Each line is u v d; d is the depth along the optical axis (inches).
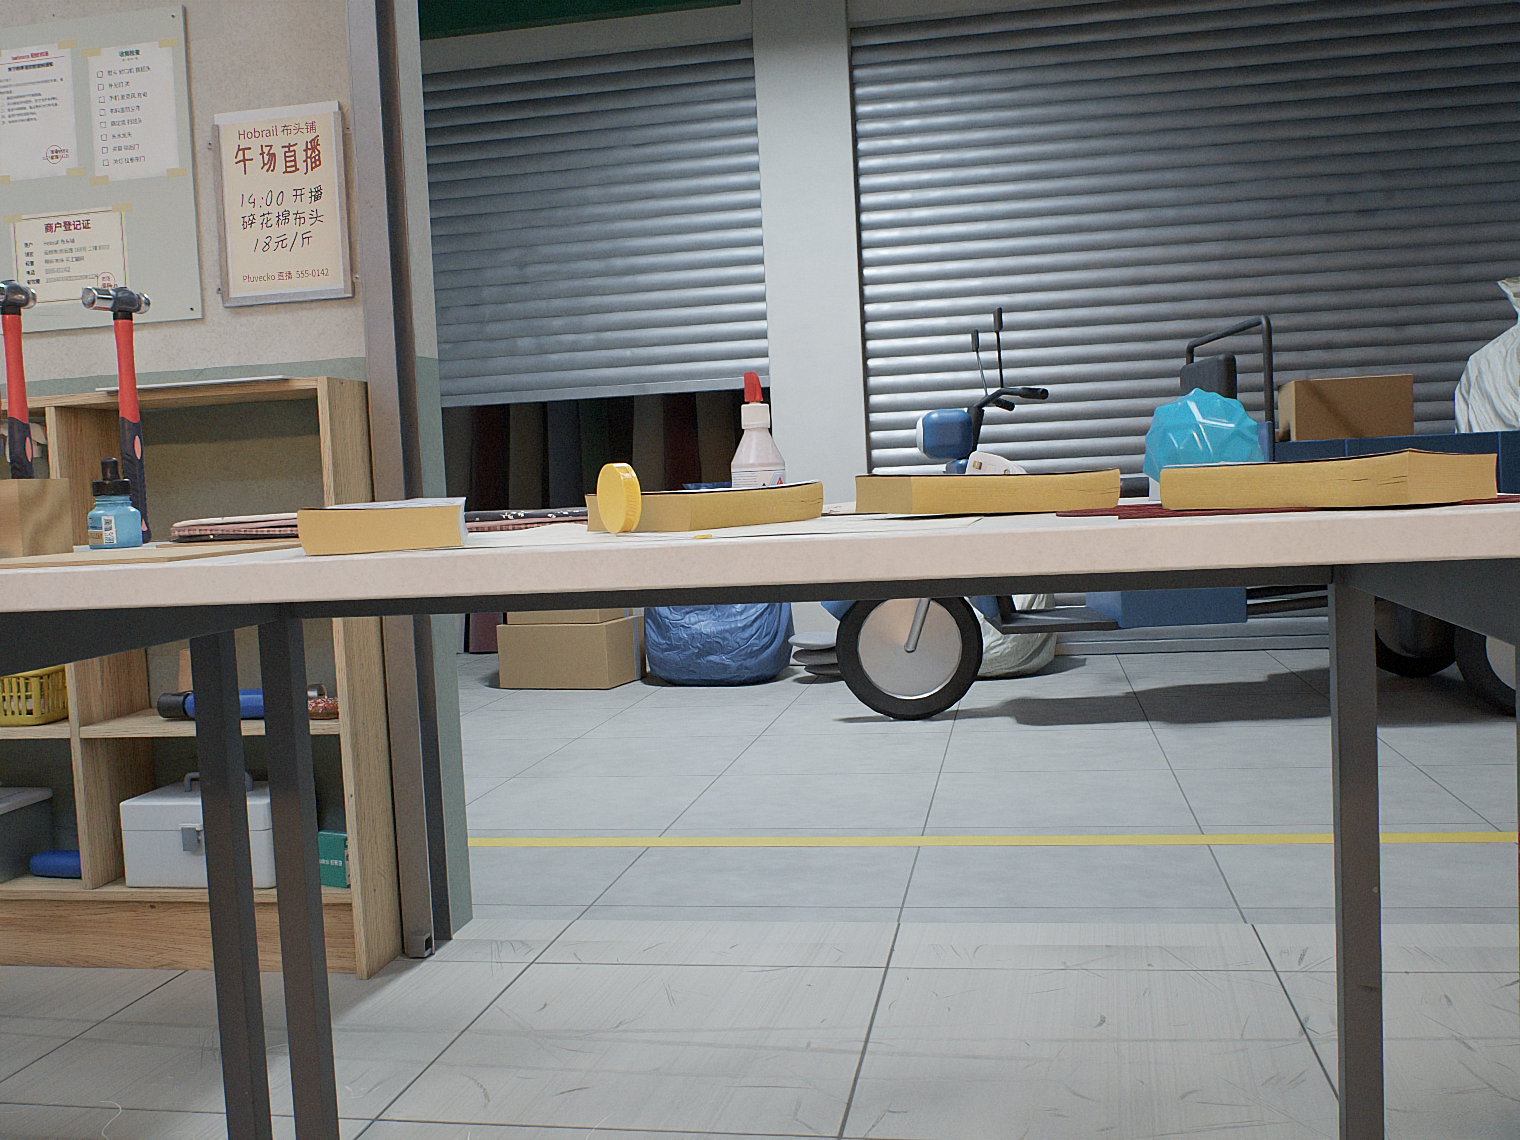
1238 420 42.44
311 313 100.55
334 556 36.56
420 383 100.83
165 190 101.57
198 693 62.28
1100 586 55.41
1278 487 34.91
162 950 97.63
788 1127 69.43
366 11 94.86
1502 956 87.36
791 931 99.75
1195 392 43.49
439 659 102.27
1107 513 37.97
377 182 95.49
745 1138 68.43
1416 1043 75.27
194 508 103.14
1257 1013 80.59
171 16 100.60
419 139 102.14
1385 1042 75.64
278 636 61.41
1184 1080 72.39
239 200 100.59
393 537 37.51
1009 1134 67.54
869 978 89.58
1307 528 31.89
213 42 100.58
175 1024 87.12
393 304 96.00
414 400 99.30
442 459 104.16
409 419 99.45
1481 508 31.48
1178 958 90.28
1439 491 33.08
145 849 96.69
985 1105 70.79
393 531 37.50
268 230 100.34
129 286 102.53
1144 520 33.96
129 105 101.64
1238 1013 80.75
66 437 96.31
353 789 93.00
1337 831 54.66
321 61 99.22
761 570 34.17
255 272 100.72
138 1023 87.55
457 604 60.19
